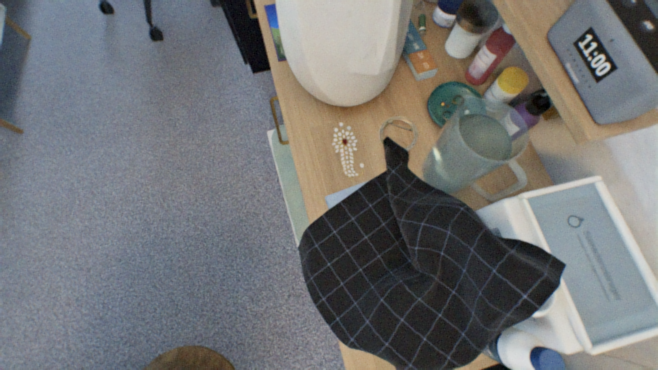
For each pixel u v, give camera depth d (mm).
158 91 1407
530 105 409
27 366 1037
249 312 1099
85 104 1384
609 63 281
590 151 412
